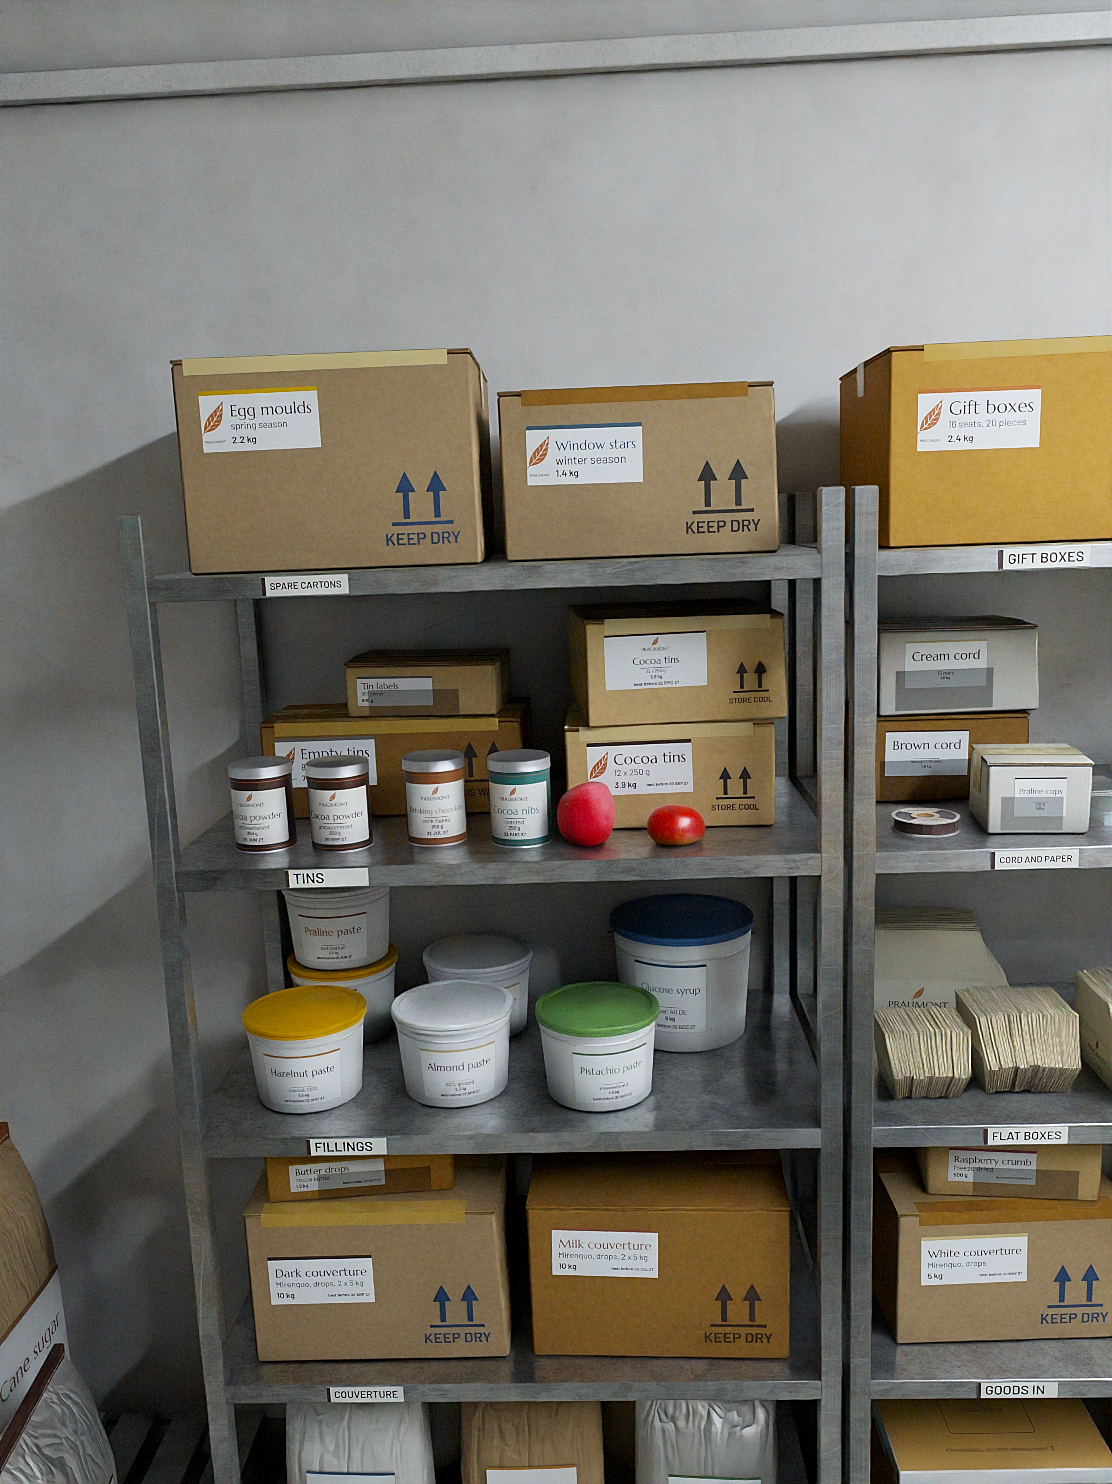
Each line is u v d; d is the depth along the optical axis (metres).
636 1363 1.776
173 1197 2.269
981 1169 1.773
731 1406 1.861
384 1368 1.787
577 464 1.610
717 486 1.602
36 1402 1.746
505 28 1.888
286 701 2.092
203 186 1.947
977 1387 1.716
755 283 1.940
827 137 1.898
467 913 2.148
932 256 1.923
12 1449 1.662
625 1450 2.092
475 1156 1.897
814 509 2.000
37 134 1.942
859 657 1.539
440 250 1.950
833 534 1.513
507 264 1.950
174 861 1.626
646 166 1.915
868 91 1.883
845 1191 2.199
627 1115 1.713
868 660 1.539
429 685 1.849
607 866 1.603
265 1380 1.771
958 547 1.545
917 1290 1.775
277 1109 1.760
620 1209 1.745
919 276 1.929
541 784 1.669
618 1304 1.772
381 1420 1.885
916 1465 1.816
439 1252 1.768
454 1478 2.103
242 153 1.935
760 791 1.720
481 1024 1.728
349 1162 1.782
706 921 1.928
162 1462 2.178
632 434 1.597
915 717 1.815
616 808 1.736
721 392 1.580
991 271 1.923
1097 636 2.019
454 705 1.851
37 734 2.120
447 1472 2.116
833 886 1.593
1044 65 1.867
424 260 1.954
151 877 2.159
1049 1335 1.787
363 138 1.924
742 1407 1.859
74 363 2.004
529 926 2.147
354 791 1.677
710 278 1.942
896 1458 1.831
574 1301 1.776
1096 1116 1.659
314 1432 1.888
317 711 1.942
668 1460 1.853
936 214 1.911
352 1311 1.788
